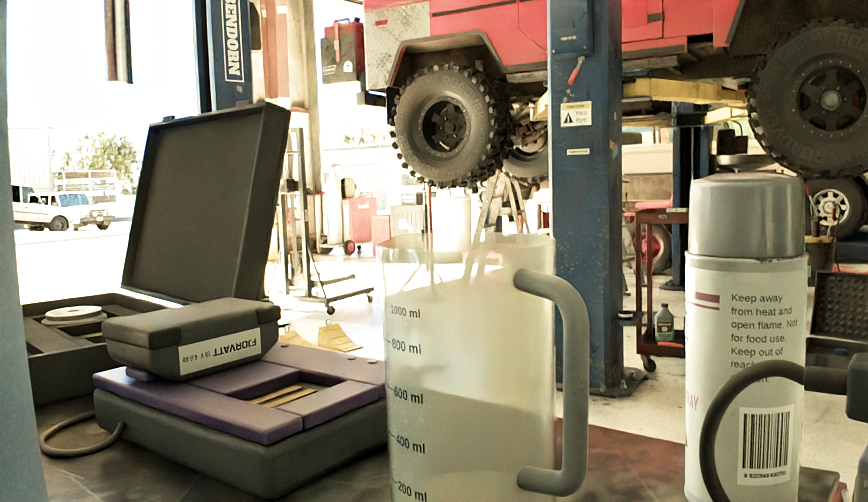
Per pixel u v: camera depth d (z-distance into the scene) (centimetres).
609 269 325.6
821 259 541.5
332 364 55.5
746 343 37.1
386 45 470.3
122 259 986.1
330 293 637.4
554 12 314.6
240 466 42.9
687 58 417.2
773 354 36.9
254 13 436.0
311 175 1049.3
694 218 39.3
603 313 326.5
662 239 677.5
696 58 405.8
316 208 977.4
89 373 64.6
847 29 331.2
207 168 87.8
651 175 849.7
